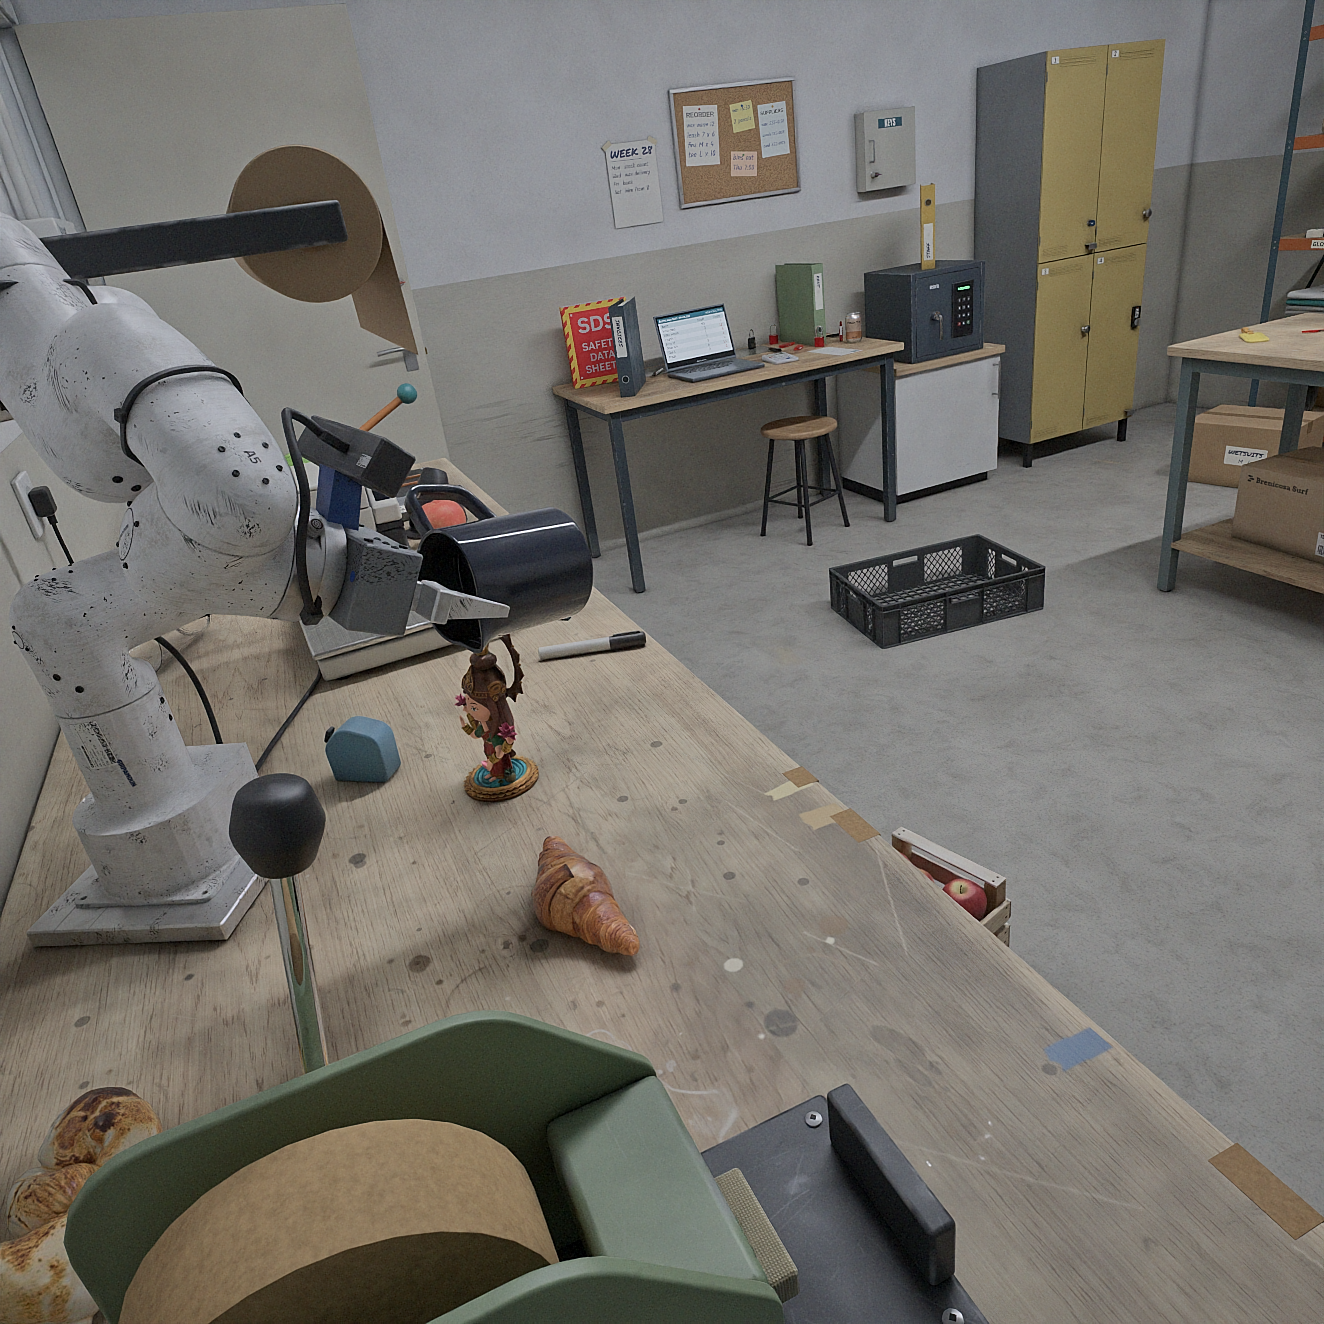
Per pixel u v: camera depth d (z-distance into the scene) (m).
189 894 0.813
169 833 0.798
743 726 0.994
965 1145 0.544
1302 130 4.313
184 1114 0.635
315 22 3.047
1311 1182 1.390
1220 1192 0.502
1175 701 2.585
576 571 0.728
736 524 4.392
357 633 1.223
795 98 3.896
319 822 0.383
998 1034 0.609
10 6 2.792
